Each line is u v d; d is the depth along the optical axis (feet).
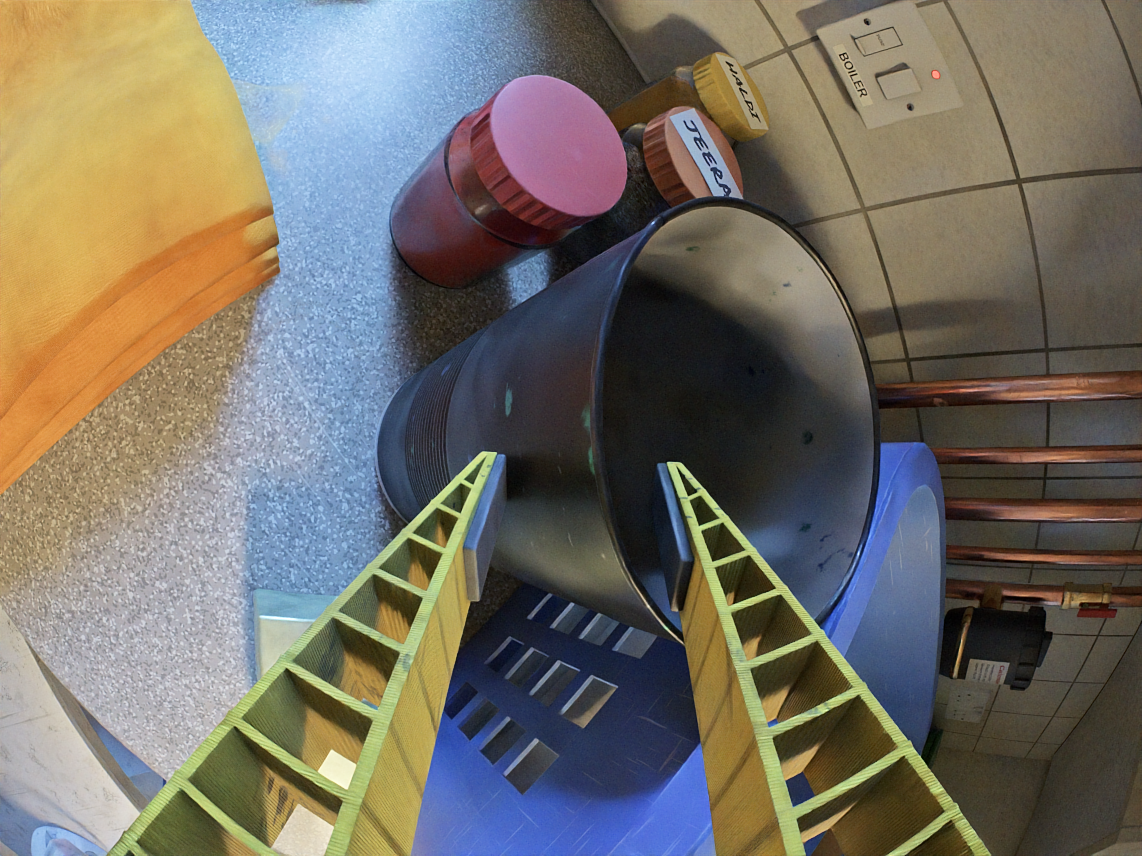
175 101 0.345
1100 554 0.796
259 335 0.668
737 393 0.555
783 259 0.394
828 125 1.027
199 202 0.403
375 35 0.749
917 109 0.760
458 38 0.872
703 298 0.495
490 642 0.816
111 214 0.318
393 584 0.191
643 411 0.701
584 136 0.616
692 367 0.593
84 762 0.764
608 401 0.758
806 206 1.235
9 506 0.350
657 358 0.627
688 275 0.464
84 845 0.529
